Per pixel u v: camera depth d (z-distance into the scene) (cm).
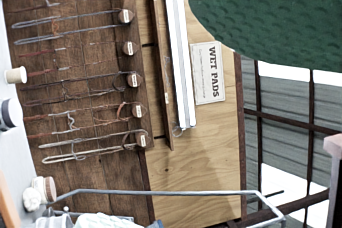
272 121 580.8
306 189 532.2
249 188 682.1
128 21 202.5
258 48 8.5
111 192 204.3
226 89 245.1
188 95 227.9
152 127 238.0
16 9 195.2
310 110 492.1
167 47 226.7
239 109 251.3
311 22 6.3
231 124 253.2
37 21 200.7
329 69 7.6
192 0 7.7
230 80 244.2
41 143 220.5
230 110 250.1
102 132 229.7
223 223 280.6
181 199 258.5
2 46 87.0
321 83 472.7
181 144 246.8
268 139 602.3
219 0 7.2
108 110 227.1
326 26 6.1
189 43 229.8
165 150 244.8
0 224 59.7
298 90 512.5
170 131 222.9
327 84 463.3
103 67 219.2
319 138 497.2
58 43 207.8
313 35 6.7
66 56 211.2
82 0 205.0
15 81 87.7
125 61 219.6
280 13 6.4
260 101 594.8
